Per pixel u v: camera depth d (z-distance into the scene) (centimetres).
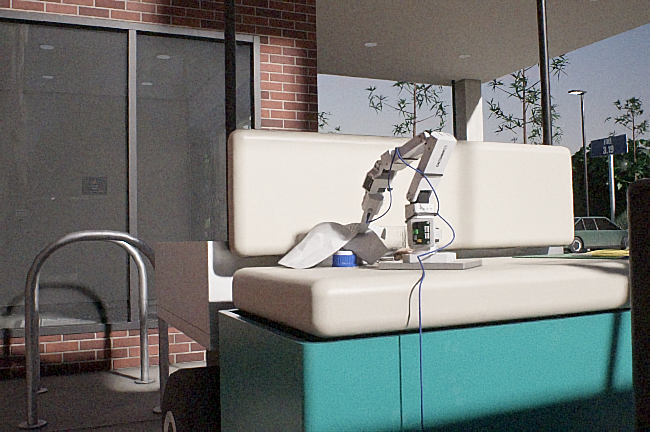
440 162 118.5
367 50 1120.5
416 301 100.1
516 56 1172.5
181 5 428.1
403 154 122.3
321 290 94.2
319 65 1212.0
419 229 113.4
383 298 97.6
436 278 102.7
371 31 1016.5
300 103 461.3
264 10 452.9
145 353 363.1
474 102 1340.9
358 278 97.9
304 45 464.6
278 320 109.1
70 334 390.3
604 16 956.1
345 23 975.7
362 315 96.0
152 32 420.2
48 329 384.4
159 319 300.3
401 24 985.1
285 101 456.5
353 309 95.4
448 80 1348.7
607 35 1049.9
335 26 988.7
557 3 900.7
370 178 129.0
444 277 103.4
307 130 462.7
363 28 1001.0
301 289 98.5
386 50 1122.7
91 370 394.4
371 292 97.0
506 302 107.4
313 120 465.0
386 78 1322.5
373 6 905.1
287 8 460.3
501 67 1249.2
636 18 965.0
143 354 362.8
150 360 409.6
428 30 1016.2
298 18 463.6
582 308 115.4
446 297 102.4
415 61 1197.1
